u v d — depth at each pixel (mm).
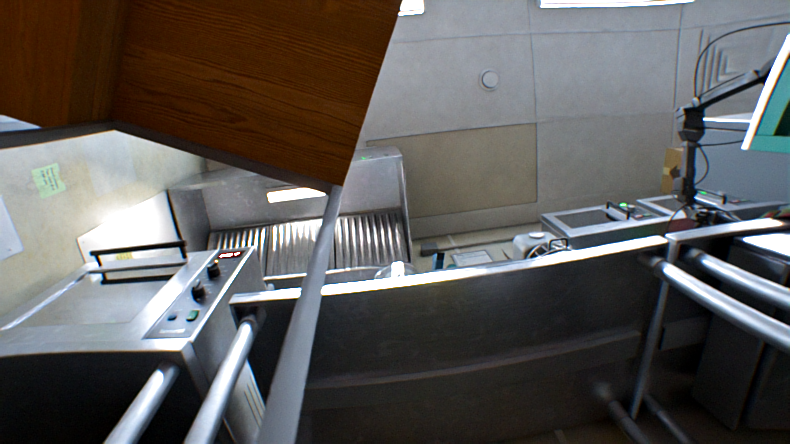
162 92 740
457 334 853
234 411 795
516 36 2211
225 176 1975
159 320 758
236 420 794
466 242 2456
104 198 1379
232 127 767
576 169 2481
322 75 737
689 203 1082
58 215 1117
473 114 2369
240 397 845
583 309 840
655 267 739
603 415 966
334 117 763
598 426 962
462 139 2421
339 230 2219
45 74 578
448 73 2290
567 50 2232
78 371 621
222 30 704
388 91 2325
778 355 716
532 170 2485
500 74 2288
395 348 863
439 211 2571
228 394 571
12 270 920
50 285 1044
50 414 660
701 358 869
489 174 2493
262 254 2181
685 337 855
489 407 934
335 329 845
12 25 551
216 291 870
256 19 700
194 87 739
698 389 886
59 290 961
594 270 807
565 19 2167
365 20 704
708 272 702
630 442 892
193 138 772
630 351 863
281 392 234
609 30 2175
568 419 964
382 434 960
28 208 997
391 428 952
